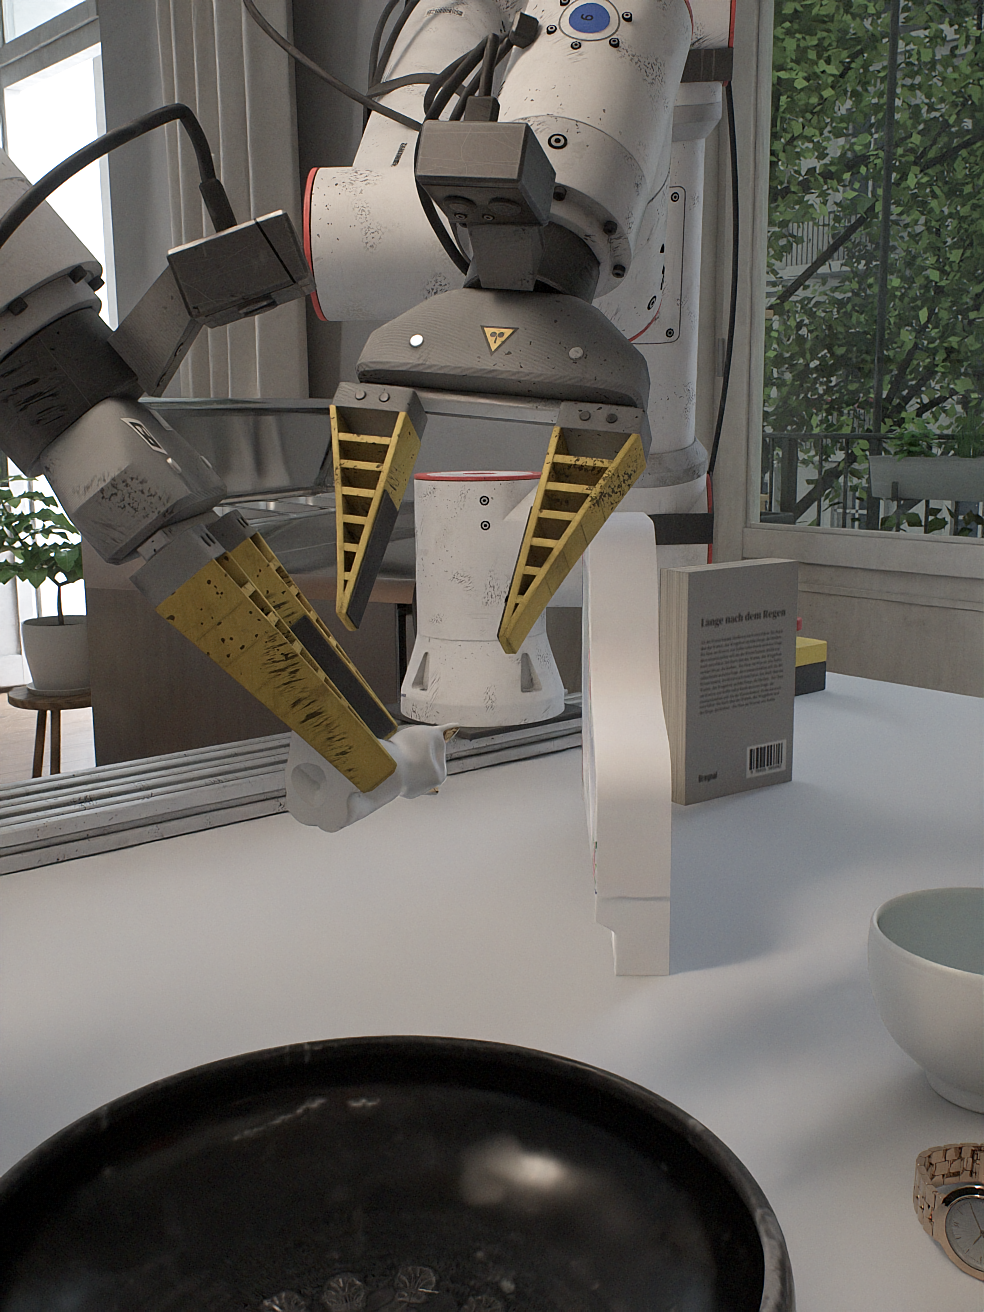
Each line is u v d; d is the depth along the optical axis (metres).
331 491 3.229
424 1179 0.483
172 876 0.898
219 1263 0.449
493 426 3.273
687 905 0.836
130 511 0.411
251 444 2.853
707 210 3.192
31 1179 0.421
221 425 2.713
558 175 0.558
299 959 0.760
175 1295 0.433
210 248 0.440
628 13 0.593
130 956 0.767
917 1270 0.483
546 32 0.595
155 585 0.412
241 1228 0.462
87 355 0.443
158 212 4.403
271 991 0.718
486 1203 0.473
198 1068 0.476
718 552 3.315
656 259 0.703
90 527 0.412
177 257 0.439
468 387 0.559
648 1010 0.691
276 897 0.857
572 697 1.304
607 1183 0.462
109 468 0.413
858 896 0.849
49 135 5.428
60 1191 0.435
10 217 0.400
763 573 1.060
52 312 0.436
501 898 0.851
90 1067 0.638
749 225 3.128
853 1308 0.463
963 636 2.862
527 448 3.190
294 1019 0.685
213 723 2.404
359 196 0.693
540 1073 0.486
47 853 0.920
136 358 0.453
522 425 3.194
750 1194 0.397
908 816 1.013
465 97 0.606
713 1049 0.649
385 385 0.572
